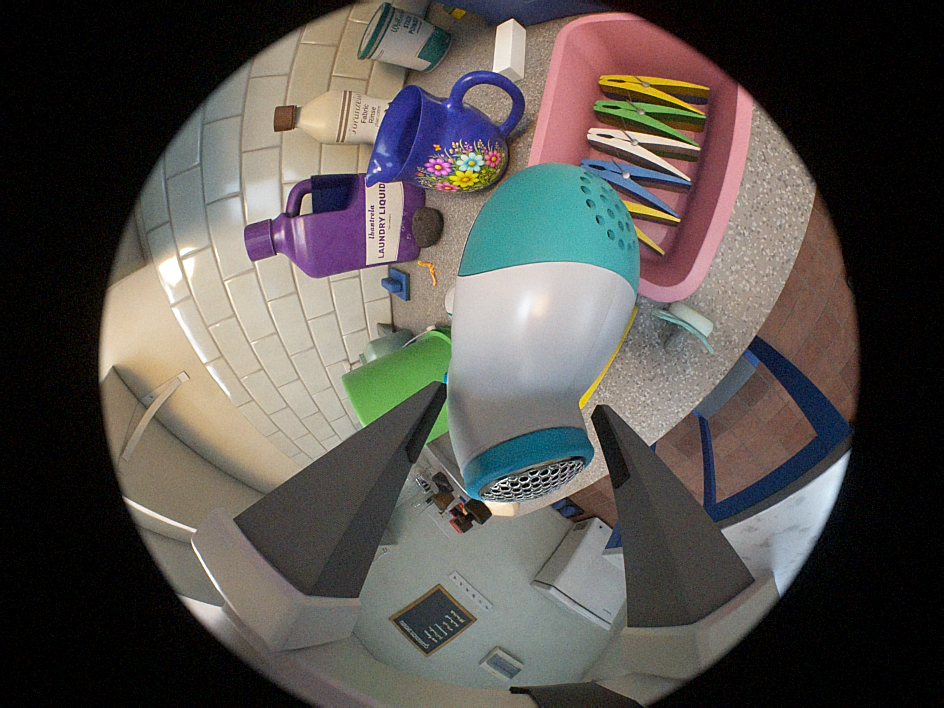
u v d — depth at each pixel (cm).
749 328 6.6
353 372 23.6
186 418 15.8
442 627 77.5
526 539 153.0
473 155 11.4
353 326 46.5
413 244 30.5
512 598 105.6
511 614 92.8
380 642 54.1
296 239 17.3
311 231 17.7
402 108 8.6
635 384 15.8
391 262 31.1
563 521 167.9
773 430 29.3
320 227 18.3
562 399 5.5
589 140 8.2
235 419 28.9
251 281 21.9
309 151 15.8
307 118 8.1
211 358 19.7
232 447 29.3
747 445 41.8
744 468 42.1
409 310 44.9
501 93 10.2
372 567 108.6
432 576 115.4
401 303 47.0
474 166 12.6
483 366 5.6
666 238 9.3
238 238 15.8
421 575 114.2
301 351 38.5
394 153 12.8
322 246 20.1
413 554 128.1
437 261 30.6
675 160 5.7
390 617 75.7
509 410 5.5
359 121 12.5
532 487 5.0
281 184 16.5
